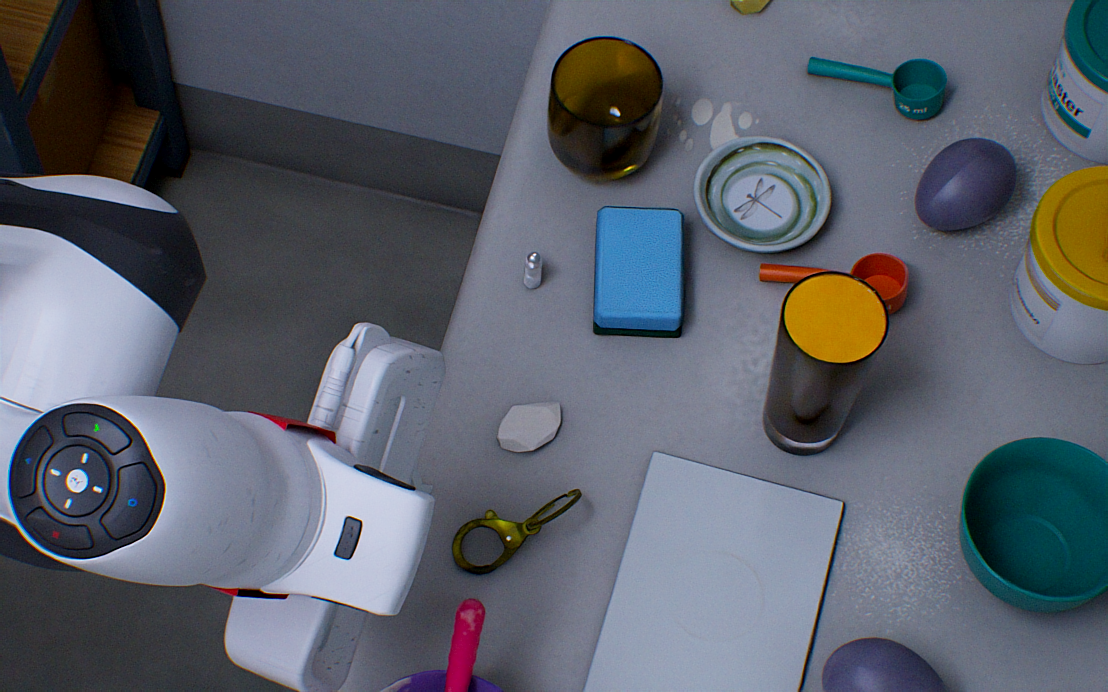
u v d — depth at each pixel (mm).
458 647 1190
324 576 1004
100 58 2286
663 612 1300
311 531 998
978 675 1296
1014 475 1326
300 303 2415
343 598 1003
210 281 2425
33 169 1986
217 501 919
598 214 1416
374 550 1001
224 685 2193
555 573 1318
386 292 2426
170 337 991
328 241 2456
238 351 2382
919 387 1390
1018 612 1316
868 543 1335
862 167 1472
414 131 2361
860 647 1246
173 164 2465
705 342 1401
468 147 2363
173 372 2367
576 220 1443
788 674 1283
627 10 1531
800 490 1344
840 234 1445
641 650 1287
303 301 2416
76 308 951
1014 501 1335
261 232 2459
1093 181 1357
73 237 940
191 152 2507
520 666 1288
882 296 1417
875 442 1370
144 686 2190
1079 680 1296
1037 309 1374
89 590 2238
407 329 2404
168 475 893
